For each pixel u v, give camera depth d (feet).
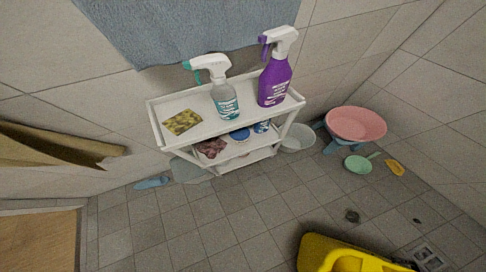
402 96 2.922
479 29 1.866
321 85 2.818
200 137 1.371
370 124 3.326
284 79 1.247
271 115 1.501
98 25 0.736
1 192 2.192
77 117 1.536
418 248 2.766
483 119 2.204
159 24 0.839
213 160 2.427
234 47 1.115
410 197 3.237
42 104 1.297
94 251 3.010
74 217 3.381
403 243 2.817
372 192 3.333
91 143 1.798
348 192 3.360
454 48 2.101
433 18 2.124
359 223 3.028
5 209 2.347
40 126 1.476
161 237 3.080
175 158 3.110
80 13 0.905
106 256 2.954
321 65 2.257
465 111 2.317
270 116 1.523
